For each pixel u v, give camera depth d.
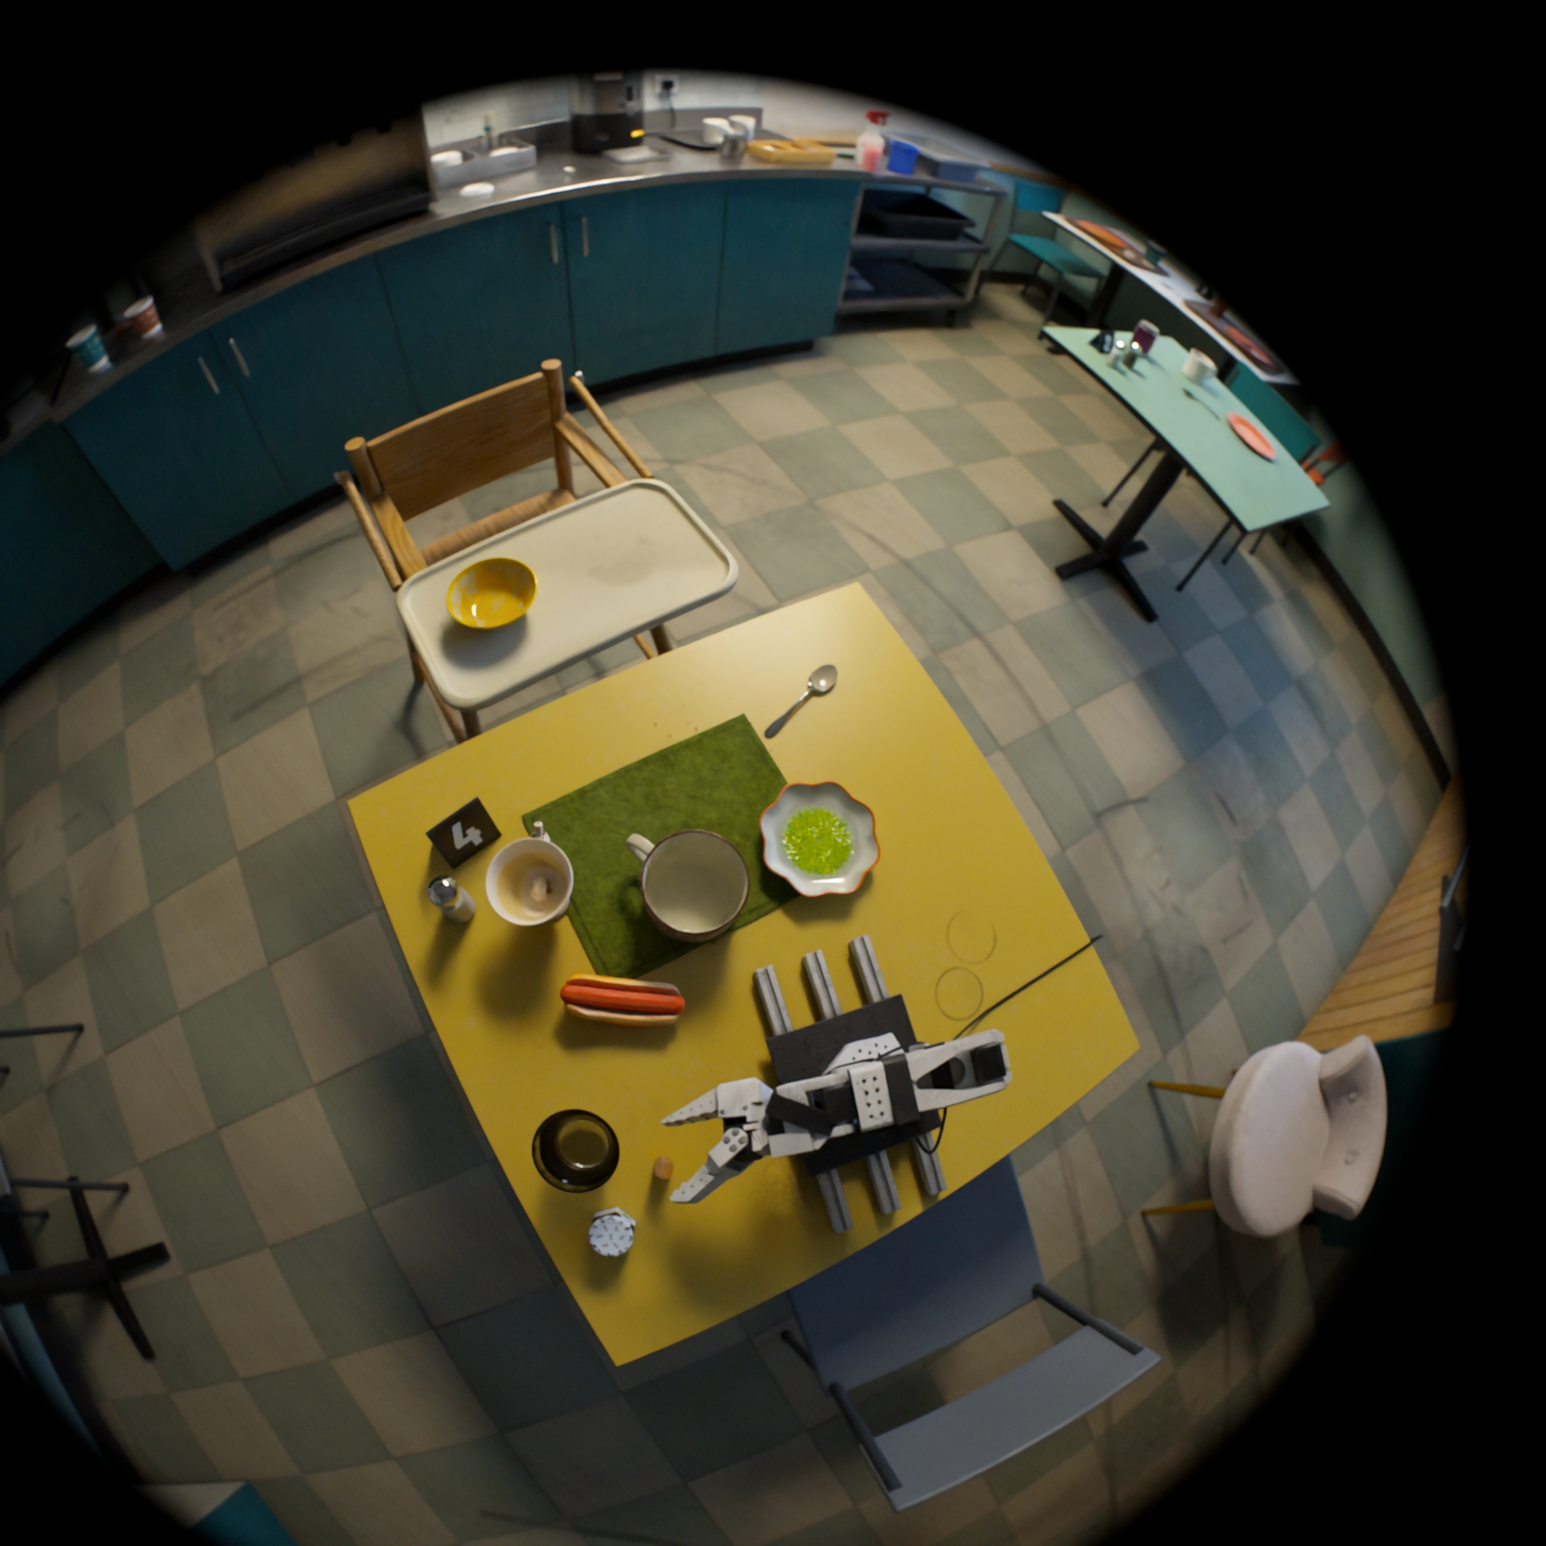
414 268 1.256
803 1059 0.744
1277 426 1.332
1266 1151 1.012
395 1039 1.495
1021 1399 0.670
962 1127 0.745
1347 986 1.309
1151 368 1.237
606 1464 1.218
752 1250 0.710
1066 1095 0.752
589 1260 0.706
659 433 2.005
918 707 0.890
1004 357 2.261
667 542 0.958
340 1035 1.494
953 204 1.951
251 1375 1.239
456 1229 1.381
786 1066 0.742
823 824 0.832
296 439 1.592
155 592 1.865
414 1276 1.346
